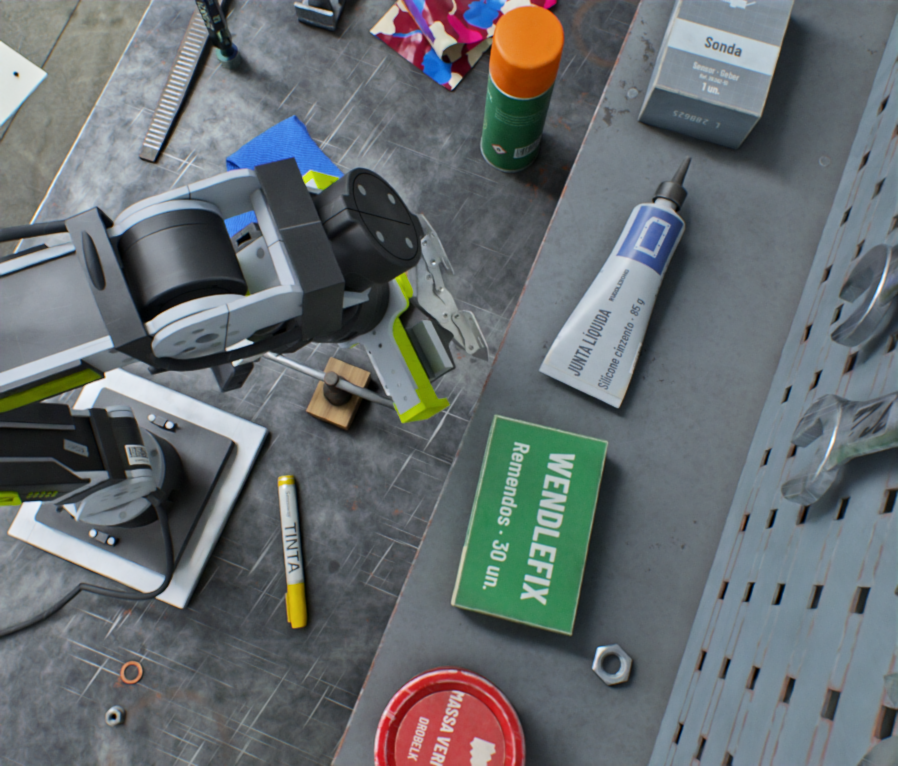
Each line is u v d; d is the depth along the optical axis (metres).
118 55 1.986
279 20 0.994
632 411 0.570
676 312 0.585
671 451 0.564
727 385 0.574
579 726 0.526
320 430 0.888
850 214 0.505
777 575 0.399
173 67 0.968
